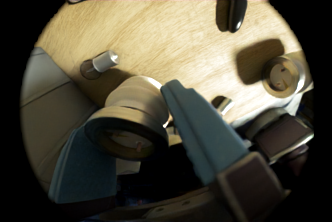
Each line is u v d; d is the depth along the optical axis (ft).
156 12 0.179
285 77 0.191
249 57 0.249
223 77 0.307
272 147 0.717
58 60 0.219
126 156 0.183
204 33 0.215
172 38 0.227
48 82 0.187
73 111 0.251
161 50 0.249
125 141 0.183
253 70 0.280
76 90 0.286
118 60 0.250
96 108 0.350
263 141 0.837
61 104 0.217
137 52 0.249
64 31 0.165
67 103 0.238
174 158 6.642
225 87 0.335
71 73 0.262
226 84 0.326
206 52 0.252
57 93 0.211
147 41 0.230
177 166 8.226
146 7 0.168
